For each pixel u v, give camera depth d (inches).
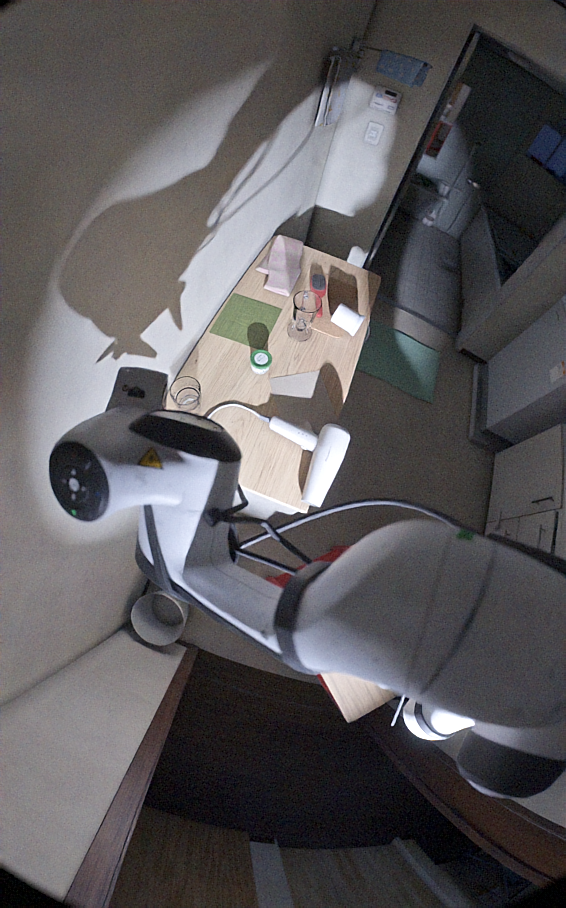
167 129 11.36
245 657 49.93
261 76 14.01
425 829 33.33
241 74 12.19
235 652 49.99
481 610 4.56
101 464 8.31
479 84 43.52
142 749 16.14
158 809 31.36
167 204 16.22
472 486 69.03
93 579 26.99
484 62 34.10
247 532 58.01
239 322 35.37
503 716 3.61
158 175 13.59
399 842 29.79
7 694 11.96
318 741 44.98
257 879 15.86
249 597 9.58
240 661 49.50
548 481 48.10
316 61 17.96
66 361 14.61
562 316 47.39
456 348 81.69
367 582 5.87
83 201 9.91
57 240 9.87
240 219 28.42
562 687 3.11
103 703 20.37
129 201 12.87
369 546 6.72
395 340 78.83
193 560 10.85
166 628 47.32
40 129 5.08
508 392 62.74
